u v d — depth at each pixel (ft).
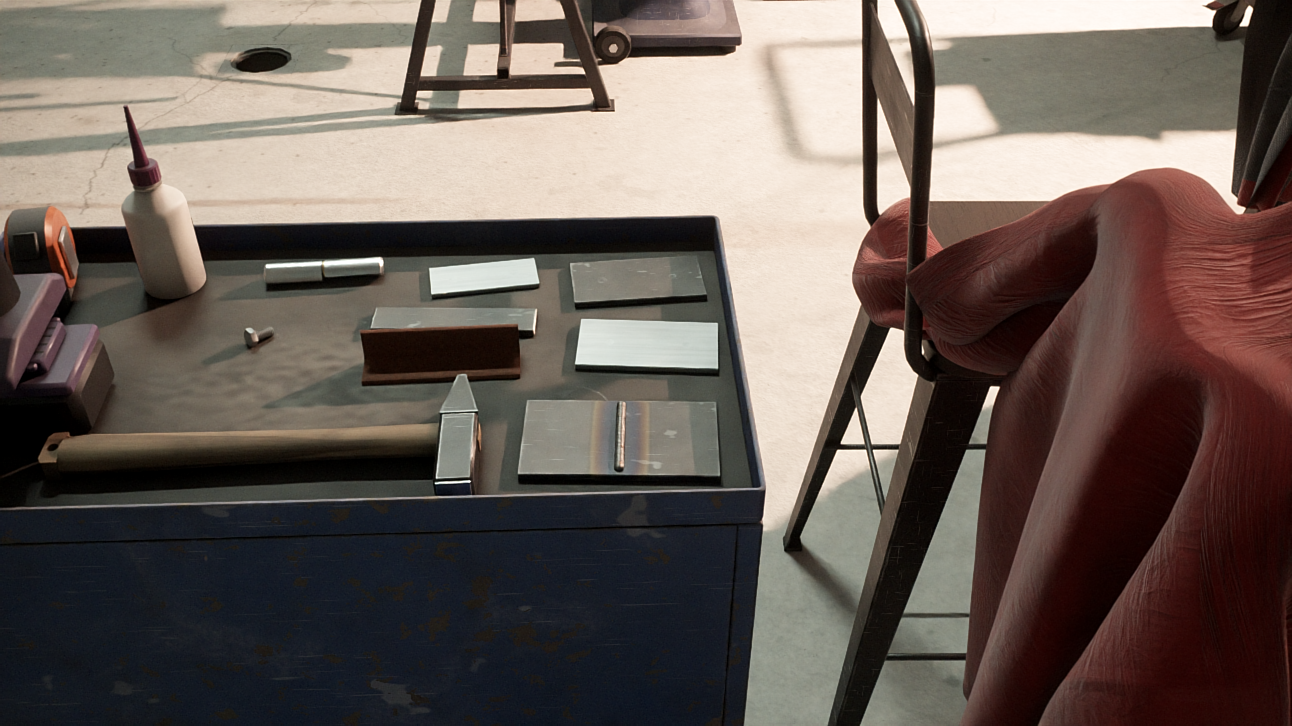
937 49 11.048
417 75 9.830
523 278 3.360
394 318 3.200
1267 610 2.062
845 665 4.867
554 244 3.524
